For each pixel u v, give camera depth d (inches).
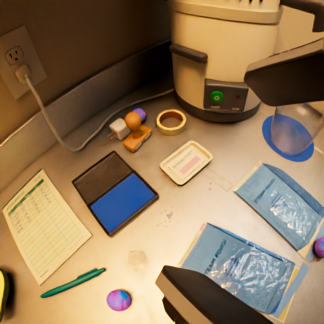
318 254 9.26
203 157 14.88
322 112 15.92
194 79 14.61
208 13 9.61
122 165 15.42
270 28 9.85
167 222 12.69
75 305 9.82
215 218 12.48
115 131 16.17
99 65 16.78
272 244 10.91
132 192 13.55
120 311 8.93
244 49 11.06
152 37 18.65
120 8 13.99
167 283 2.17
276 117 16.91
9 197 14.87
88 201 13.94
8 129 13.60
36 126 15.14
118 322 9.20
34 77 12.79
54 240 12.31
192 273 2.61
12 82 11.53
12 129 13.93
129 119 14.24
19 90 12.41
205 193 13.55
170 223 12.63
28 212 13.74
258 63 2.60
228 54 11.61
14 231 12.79
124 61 17.73
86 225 13.03
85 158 16.36
